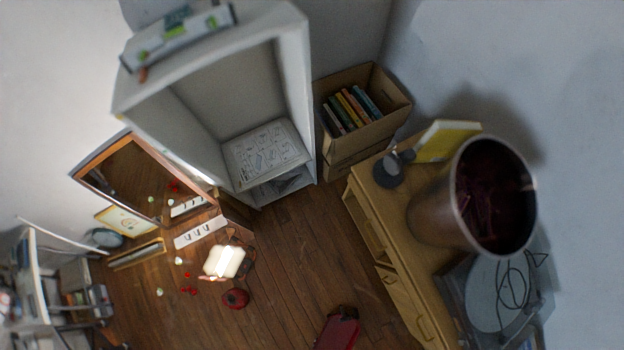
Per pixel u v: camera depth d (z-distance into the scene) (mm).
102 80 410
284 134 956
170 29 323
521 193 359
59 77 286
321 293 1060
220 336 945
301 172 1223
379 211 628
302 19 322
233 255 940
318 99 1009
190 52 302
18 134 232
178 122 547
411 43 716
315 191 1289
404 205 632
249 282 1084
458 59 556
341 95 979
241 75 681
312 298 1049
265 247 1164
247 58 631
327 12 631
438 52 619
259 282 1085
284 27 320
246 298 1005
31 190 392
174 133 495
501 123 505
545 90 322
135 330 888
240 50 591
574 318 229
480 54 471
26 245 378
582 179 269
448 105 696
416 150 607
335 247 1159
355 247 1156
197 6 376
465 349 403
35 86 224
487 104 529
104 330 826
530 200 329
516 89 409
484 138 372
